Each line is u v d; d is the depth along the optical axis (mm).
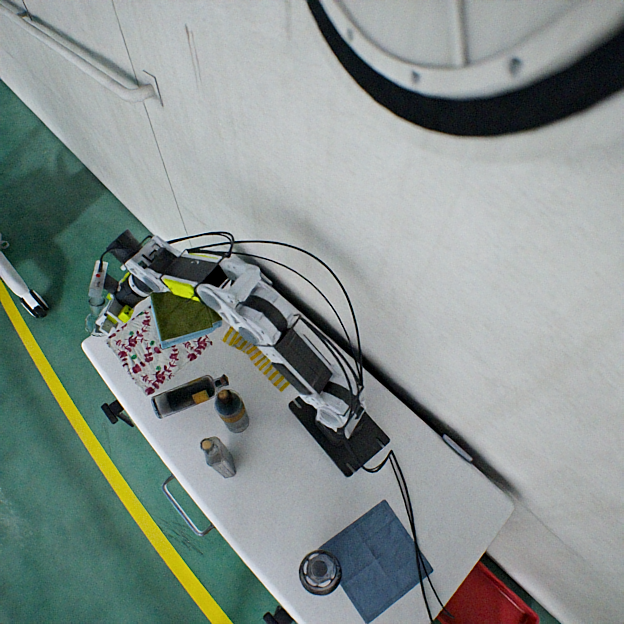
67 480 1347
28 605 1129
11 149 2380
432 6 238
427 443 850
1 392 1514
